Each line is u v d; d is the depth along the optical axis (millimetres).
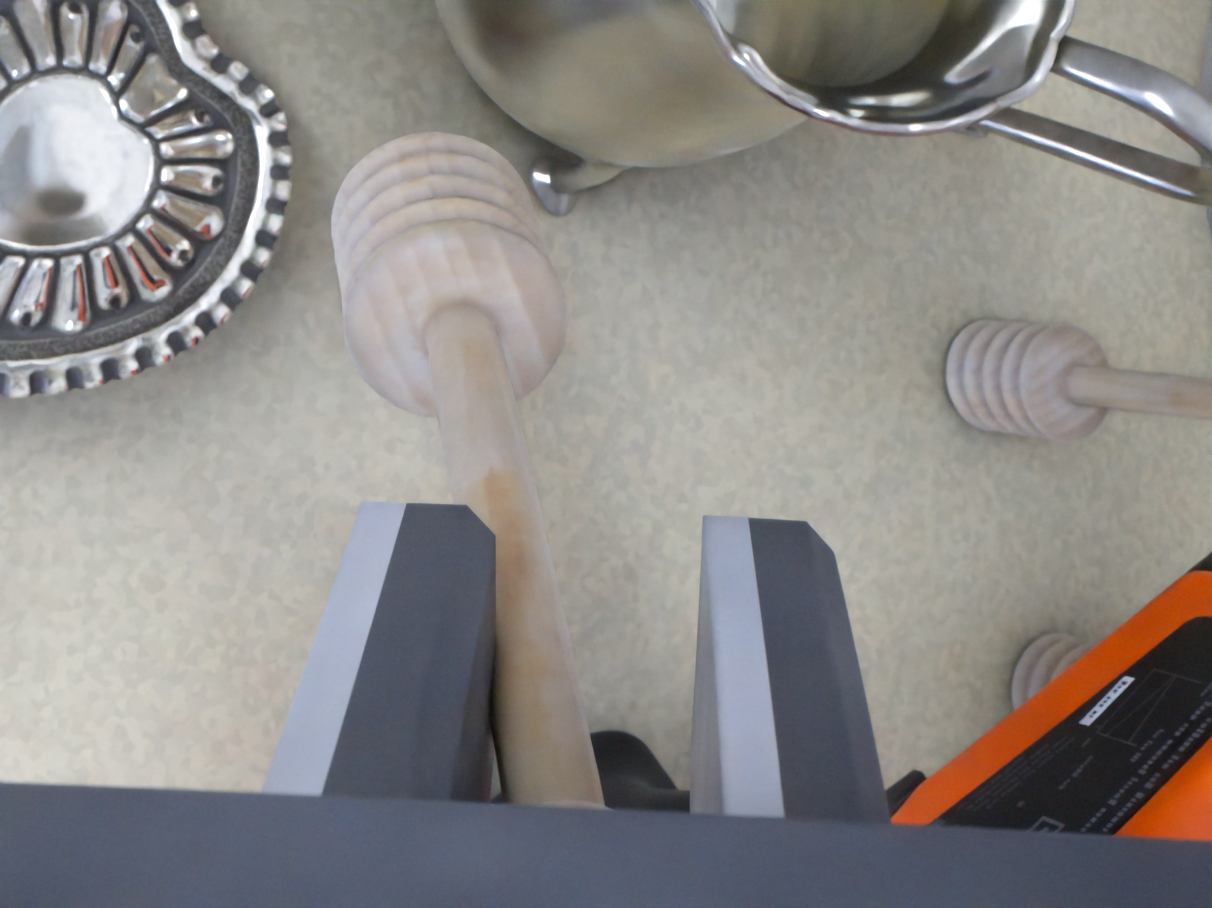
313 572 338
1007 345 349
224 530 332
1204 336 379
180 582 332
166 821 87
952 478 369
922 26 263
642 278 342
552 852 83
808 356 354
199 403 326
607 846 83
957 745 382
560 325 193
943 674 378
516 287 190
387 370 196
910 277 357
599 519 350
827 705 116
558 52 276
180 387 325
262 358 327
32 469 321
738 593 130
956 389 361
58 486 323
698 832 84
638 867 82
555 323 193
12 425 319
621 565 353
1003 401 351
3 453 320
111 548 328
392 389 197
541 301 191
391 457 337
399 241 189
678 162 297
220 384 327
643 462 350
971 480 370
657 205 340
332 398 332
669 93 271
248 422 329
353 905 81
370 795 109
